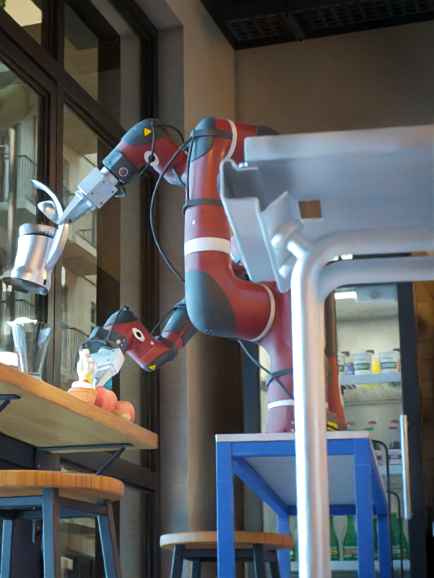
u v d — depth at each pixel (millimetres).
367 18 5470
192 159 3319
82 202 3744
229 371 5527
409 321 4831
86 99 4571
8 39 4024
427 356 5050
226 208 1388
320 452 1373
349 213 1503
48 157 4248
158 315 5082
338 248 1413
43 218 4194
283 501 4156
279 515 4272
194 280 3232
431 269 1499
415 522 4674
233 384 5566
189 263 3253
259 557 3352
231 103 5891
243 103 5942
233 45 6001
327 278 1521
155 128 3706
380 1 5305
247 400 4991
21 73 4120
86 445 3892
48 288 3765
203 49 5554
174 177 3744
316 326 1403
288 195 1449
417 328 4882
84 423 3549
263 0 6013
